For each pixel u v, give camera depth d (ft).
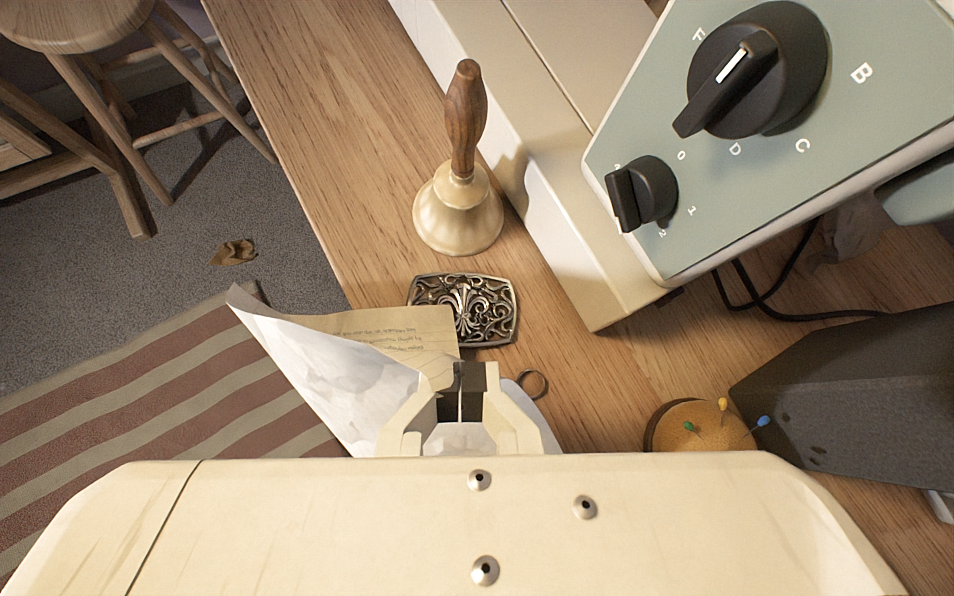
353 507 0.324
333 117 1.211
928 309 0.873
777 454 1.033
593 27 1.059
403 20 1.265
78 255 3.443
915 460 0.722
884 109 0.400
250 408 3.245
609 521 0.321
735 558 0.302
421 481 0.342
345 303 3.551
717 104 0.460
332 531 0.309
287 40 1.265
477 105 0.708
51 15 2.337
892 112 0.396
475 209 1.010
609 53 1.042
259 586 0.279
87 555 0.291
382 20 1.318
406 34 1.313
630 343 1.118
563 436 1.039
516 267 1.144
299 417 3.242
